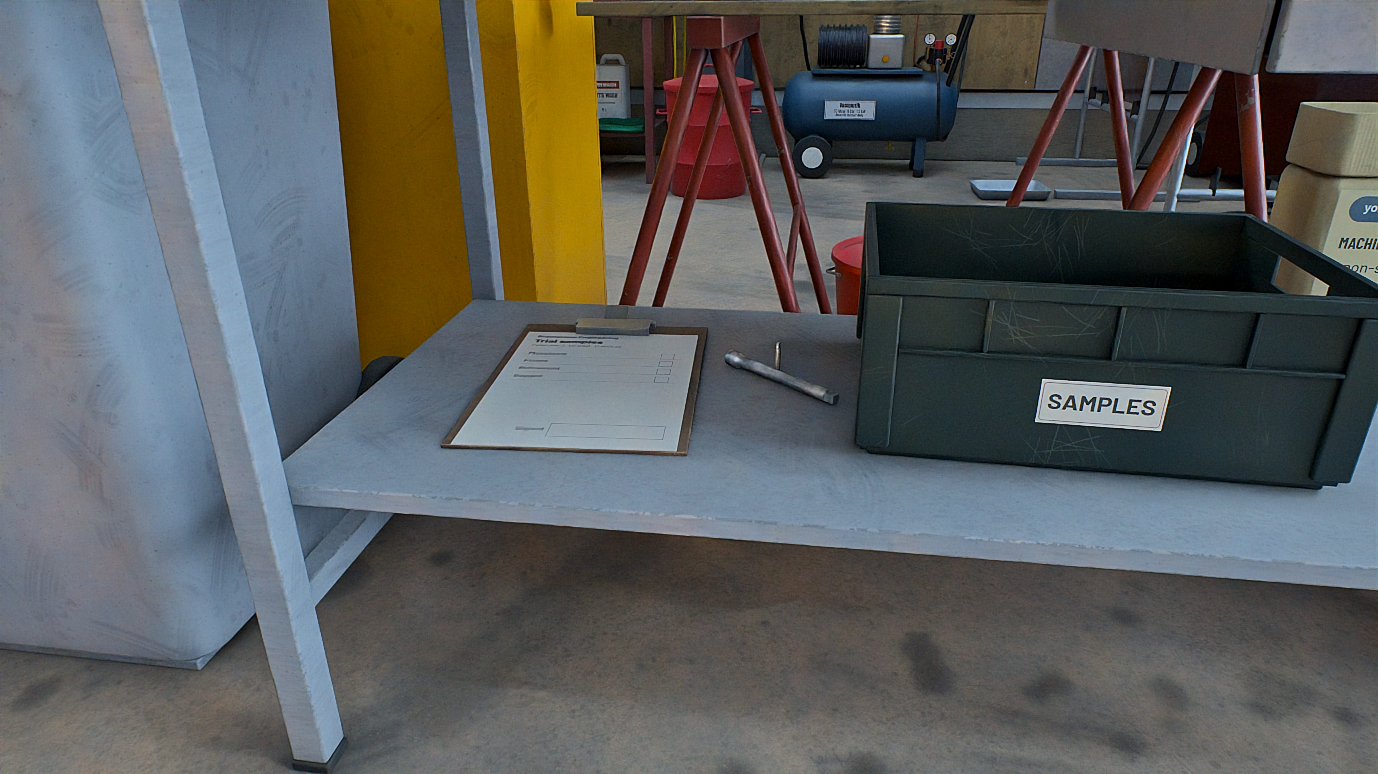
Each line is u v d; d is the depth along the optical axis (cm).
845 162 393.7
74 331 77.0
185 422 87.5
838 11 113.3
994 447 75.5
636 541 118.7
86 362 78.4
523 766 83.9
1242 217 90.5
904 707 90.6
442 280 137.8
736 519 69.0
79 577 91.3
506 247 134.0
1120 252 94.1
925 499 71.5
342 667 96.5
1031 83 375.8
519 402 88.2
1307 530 67.0
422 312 140.7
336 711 83.9
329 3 122.9
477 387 92.8
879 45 344.2
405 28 122.8
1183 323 68.3
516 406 87.3
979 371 72.9
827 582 110.1
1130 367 70.5
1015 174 364.4
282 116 98.2
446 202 132.4
